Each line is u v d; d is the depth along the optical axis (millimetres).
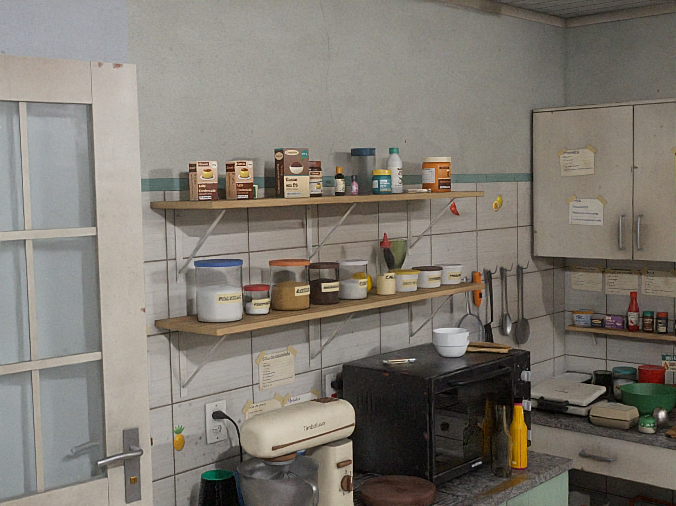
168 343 2518
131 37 2394
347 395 2884
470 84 3533
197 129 2565
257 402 2771
